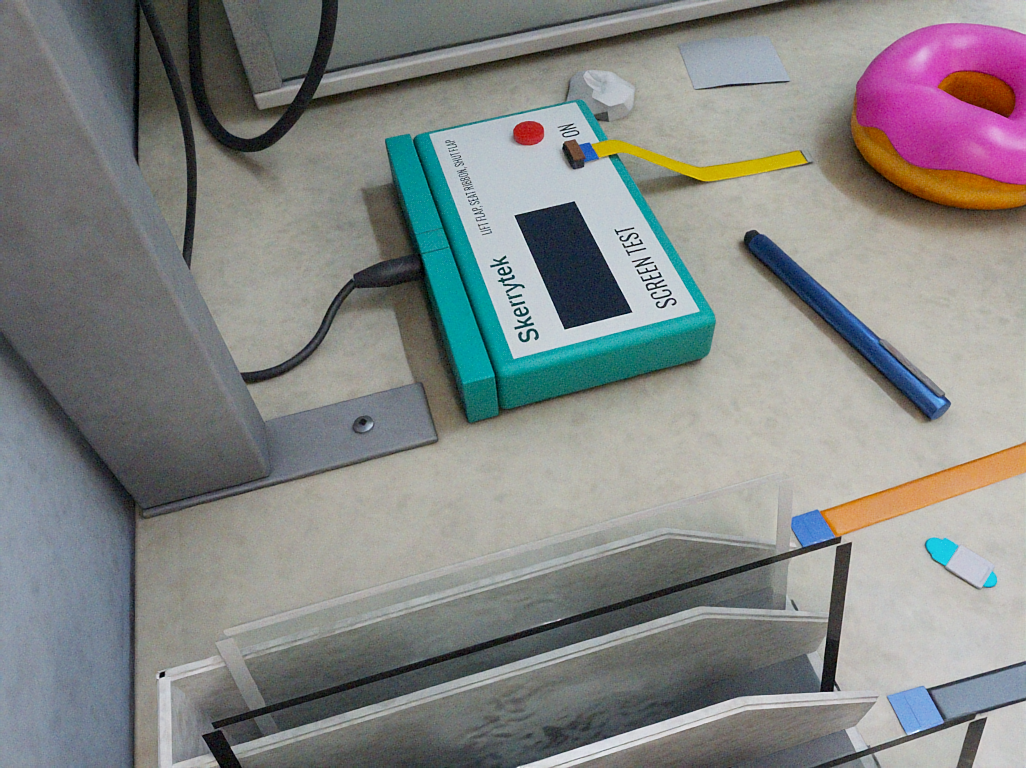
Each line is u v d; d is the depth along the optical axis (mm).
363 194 397
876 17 467
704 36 466
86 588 250
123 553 286
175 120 446
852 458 289
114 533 283
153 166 422
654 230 330
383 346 335
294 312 351
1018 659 243
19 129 179
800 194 377
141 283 218
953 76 380
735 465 291
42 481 239
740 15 477
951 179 346
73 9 395
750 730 199
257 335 344
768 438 297
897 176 364
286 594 271
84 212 198
